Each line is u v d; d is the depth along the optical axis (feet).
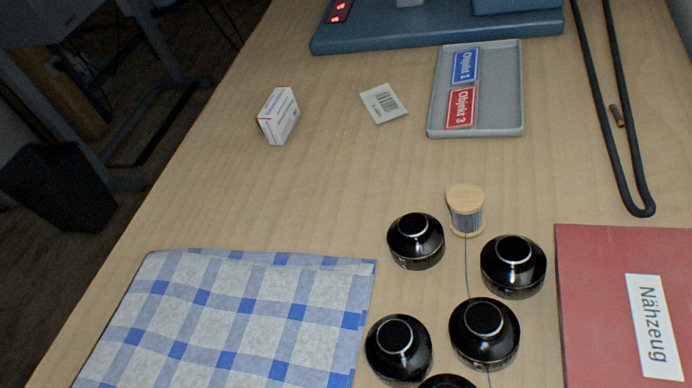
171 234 1.644
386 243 1.395
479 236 1.334
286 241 1.495
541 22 1.856
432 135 1.634
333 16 2.307
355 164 1.660
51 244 6.240
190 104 7.826
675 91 1.528
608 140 1.428
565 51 1.805
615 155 1.381
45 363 1.399
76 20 5.591
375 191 1.548
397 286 1.288
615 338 0.945
